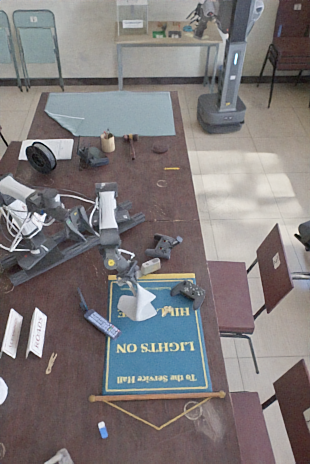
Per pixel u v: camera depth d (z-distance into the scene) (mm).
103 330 1648
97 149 2528
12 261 1900
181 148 2612
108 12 4241
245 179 3572
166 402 1471
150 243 2024
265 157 3807
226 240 3051
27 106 4469
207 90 4750
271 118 4308
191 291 1773
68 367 1564
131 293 1808
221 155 3827
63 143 2618
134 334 1664
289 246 3010
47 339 1648
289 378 1561
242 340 2464
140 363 1575
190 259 1951
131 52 4559
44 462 1332
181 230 2089
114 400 1475
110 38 4438
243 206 3321
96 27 4348
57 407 1457
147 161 2511
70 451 1356
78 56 4573
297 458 1452
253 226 3157
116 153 2570
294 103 4539
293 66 4149
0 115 4330
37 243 1793
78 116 2888
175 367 1564
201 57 4627
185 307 1757
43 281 1855
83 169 2451
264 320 2563
